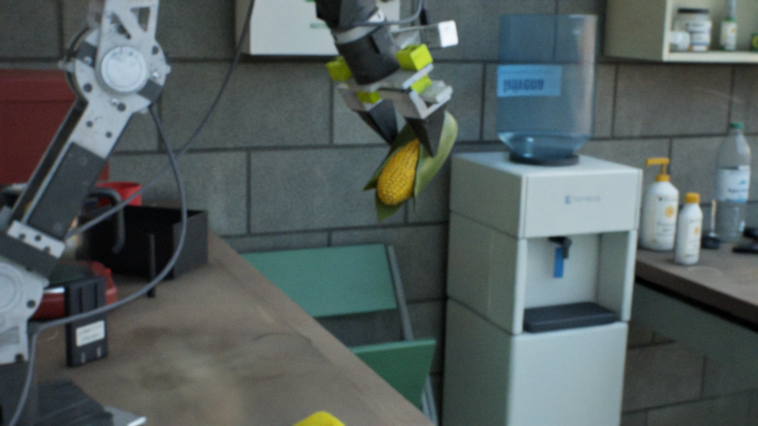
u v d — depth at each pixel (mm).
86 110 884
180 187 999
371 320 2435
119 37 885
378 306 2319
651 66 2622
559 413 2265
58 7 2002
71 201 889
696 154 2743
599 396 2302
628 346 2782
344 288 2307
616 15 2487
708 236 2553
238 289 1472
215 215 2223
